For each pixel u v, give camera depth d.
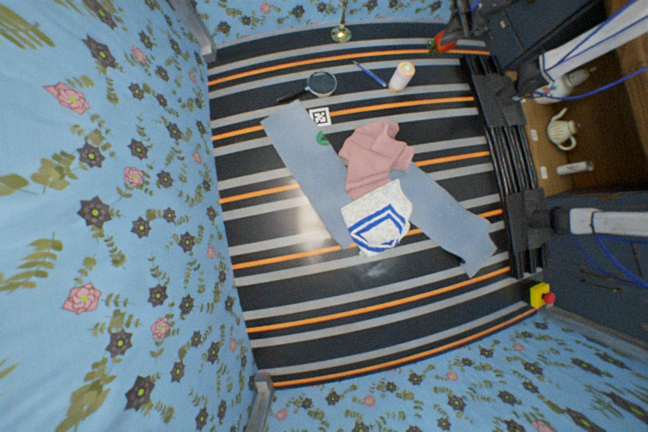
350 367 0.466
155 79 0.281
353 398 0.402
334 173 0.482
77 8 0.152
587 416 0.235
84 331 0.127
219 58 0.493
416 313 0.474
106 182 0.184
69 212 0.136
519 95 0.398
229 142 0.483
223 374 0.322
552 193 0.836
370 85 0.496
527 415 0.248
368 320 0.472
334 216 0.462
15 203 0.103
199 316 0.309
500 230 0.487
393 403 0.364
